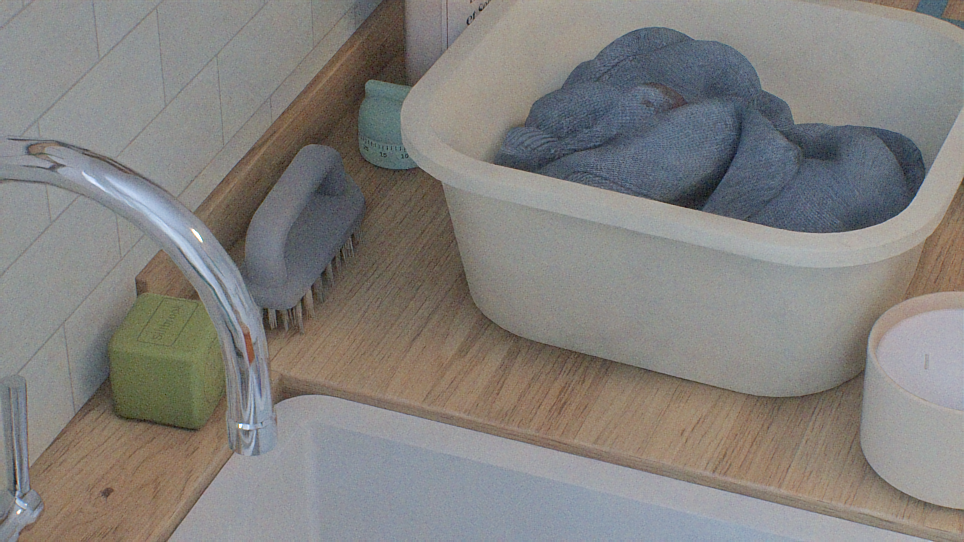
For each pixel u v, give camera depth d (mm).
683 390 1567
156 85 1554
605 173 1552
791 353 1526
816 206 1556
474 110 1646
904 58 1678
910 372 1469
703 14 1726
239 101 1682
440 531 1570
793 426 1536
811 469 1500
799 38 1704
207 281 1137
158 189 1133
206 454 1513
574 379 1577
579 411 1549
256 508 1511
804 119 1728
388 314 1637
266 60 1711
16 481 1378
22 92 1392
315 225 1662
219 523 1473
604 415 1545
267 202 1600
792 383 1548
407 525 1578
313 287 1663
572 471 1514
